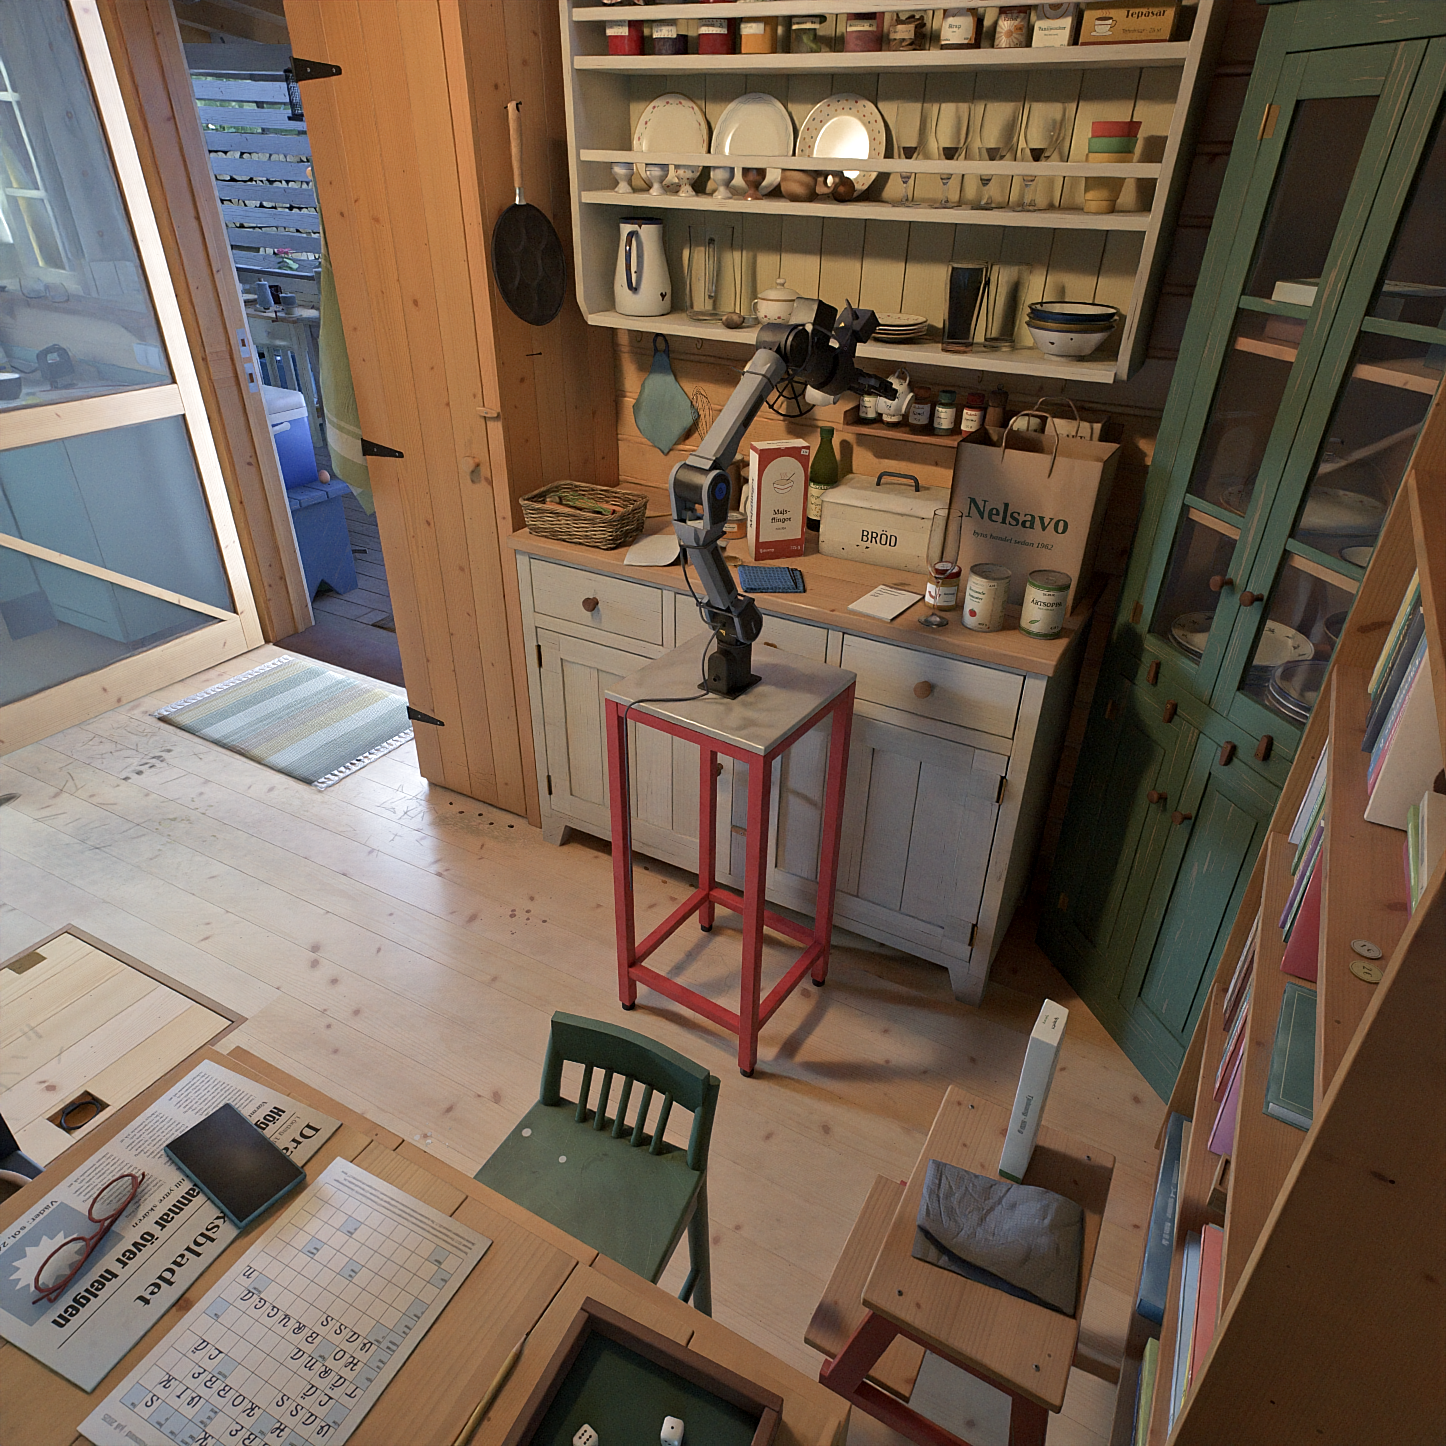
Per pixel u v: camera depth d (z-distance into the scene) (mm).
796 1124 1944
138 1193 997
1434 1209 698
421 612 2590
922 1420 1324
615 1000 2212
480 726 2680
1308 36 1422
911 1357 1370
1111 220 1673
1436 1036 642
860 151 1978
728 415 1557
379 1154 1040
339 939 2365
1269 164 1501
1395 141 1317
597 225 2187
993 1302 1215
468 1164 1857
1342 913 931
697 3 2024
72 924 2399
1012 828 1961
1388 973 648
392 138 2000
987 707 1870
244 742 3107
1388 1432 805
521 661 2490
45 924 2399
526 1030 2134
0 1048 2082
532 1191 1316
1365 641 1358
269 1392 846
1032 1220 1287
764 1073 2048
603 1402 837
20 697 3012
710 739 1687
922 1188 1341
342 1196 996
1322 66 1405
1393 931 912
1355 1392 804
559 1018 1386
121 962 2304
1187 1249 1271
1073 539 1855
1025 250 1928
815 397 2087
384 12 1890
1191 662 1772
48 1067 2041
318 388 5723
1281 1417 854
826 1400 877
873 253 2065
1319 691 1521
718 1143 1904
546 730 2504
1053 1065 1251
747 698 1770
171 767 2989
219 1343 879
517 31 1949
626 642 2241
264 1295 914
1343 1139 708
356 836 2712
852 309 1678
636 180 2245
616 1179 1333
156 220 3033
